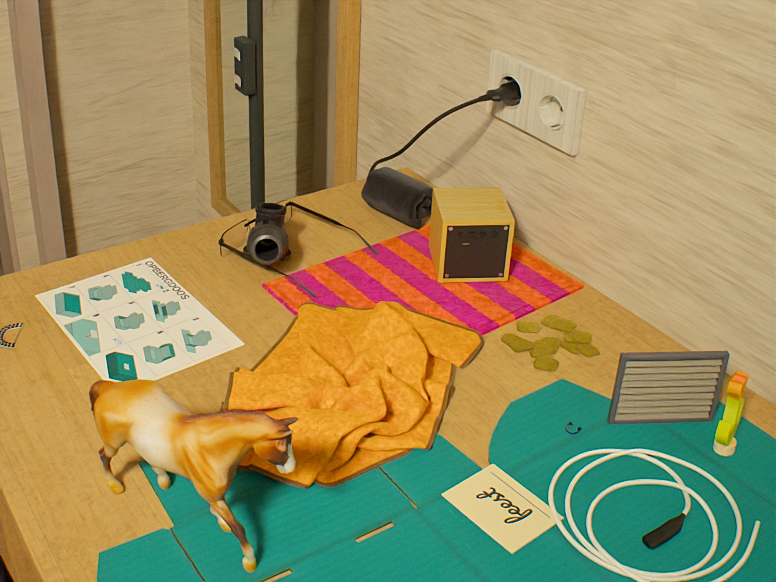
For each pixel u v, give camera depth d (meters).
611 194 1.046
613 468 0.821
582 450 0.843
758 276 0.894
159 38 1.945
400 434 0.851
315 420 0.828
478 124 1.225
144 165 2.035
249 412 0.665
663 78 0.949
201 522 0.761
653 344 0.994
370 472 0.819
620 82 1.001
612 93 1.015
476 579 0.709
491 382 0.939
